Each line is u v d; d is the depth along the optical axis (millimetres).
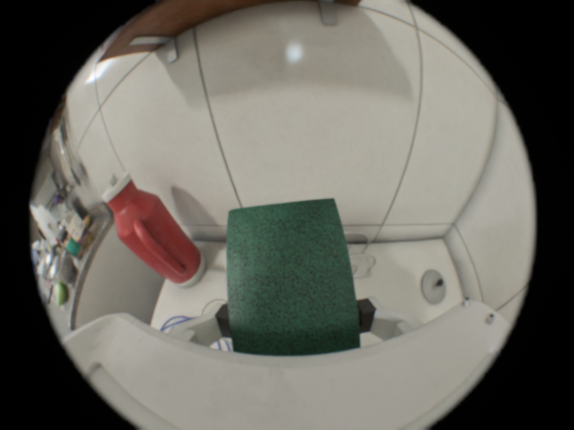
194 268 304
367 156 205
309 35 88
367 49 87
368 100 143
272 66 126
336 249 83
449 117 108
